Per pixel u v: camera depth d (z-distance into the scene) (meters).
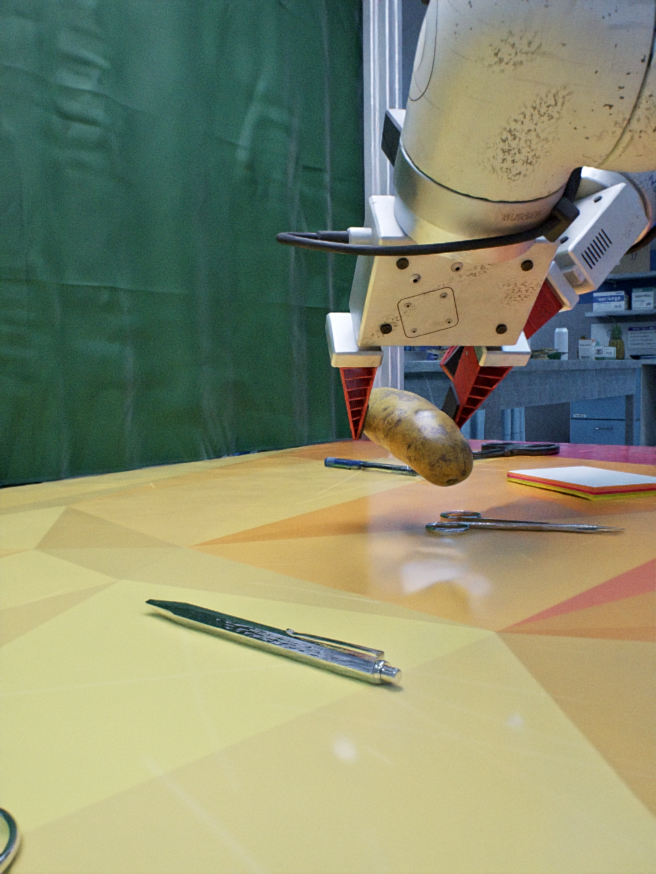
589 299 7.051
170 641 0.294
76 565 0.413
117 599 0.350
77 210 0.766
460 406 0.491
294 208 1.033
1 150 0.702
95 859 0.163
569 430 7.239
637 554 0.419
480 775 0.194
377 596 0.349
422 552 0.431
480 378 0.480
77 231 0.767
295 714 0.230
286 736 0.216
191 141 0.874
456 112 0.315
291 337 1.026
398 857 0.162
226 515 0.551
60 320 0.756
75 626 0.313
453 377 0.525
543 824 0.173
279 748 0.209
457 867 0.158
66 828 0.174
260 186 0.981
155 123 0.837
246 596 0.352
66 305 0.764
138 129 0.824
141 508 0.585
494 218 0.346
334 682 0.253
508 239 0.349
